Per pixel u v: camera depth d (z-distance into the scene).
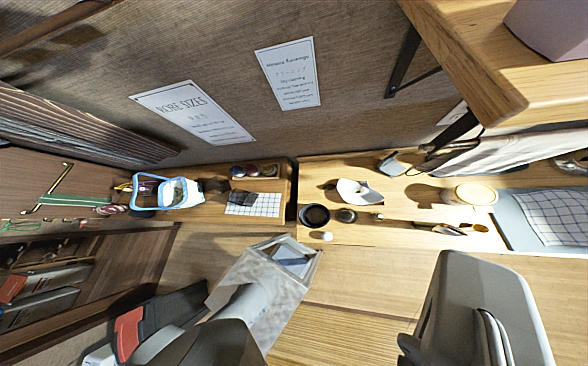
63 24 0.172
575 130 0.158
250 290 0.605
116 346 0.864
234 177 0.679
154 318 0.937
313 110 0.378
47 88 0.320
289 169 0.695
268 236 1.413
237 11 0.195
